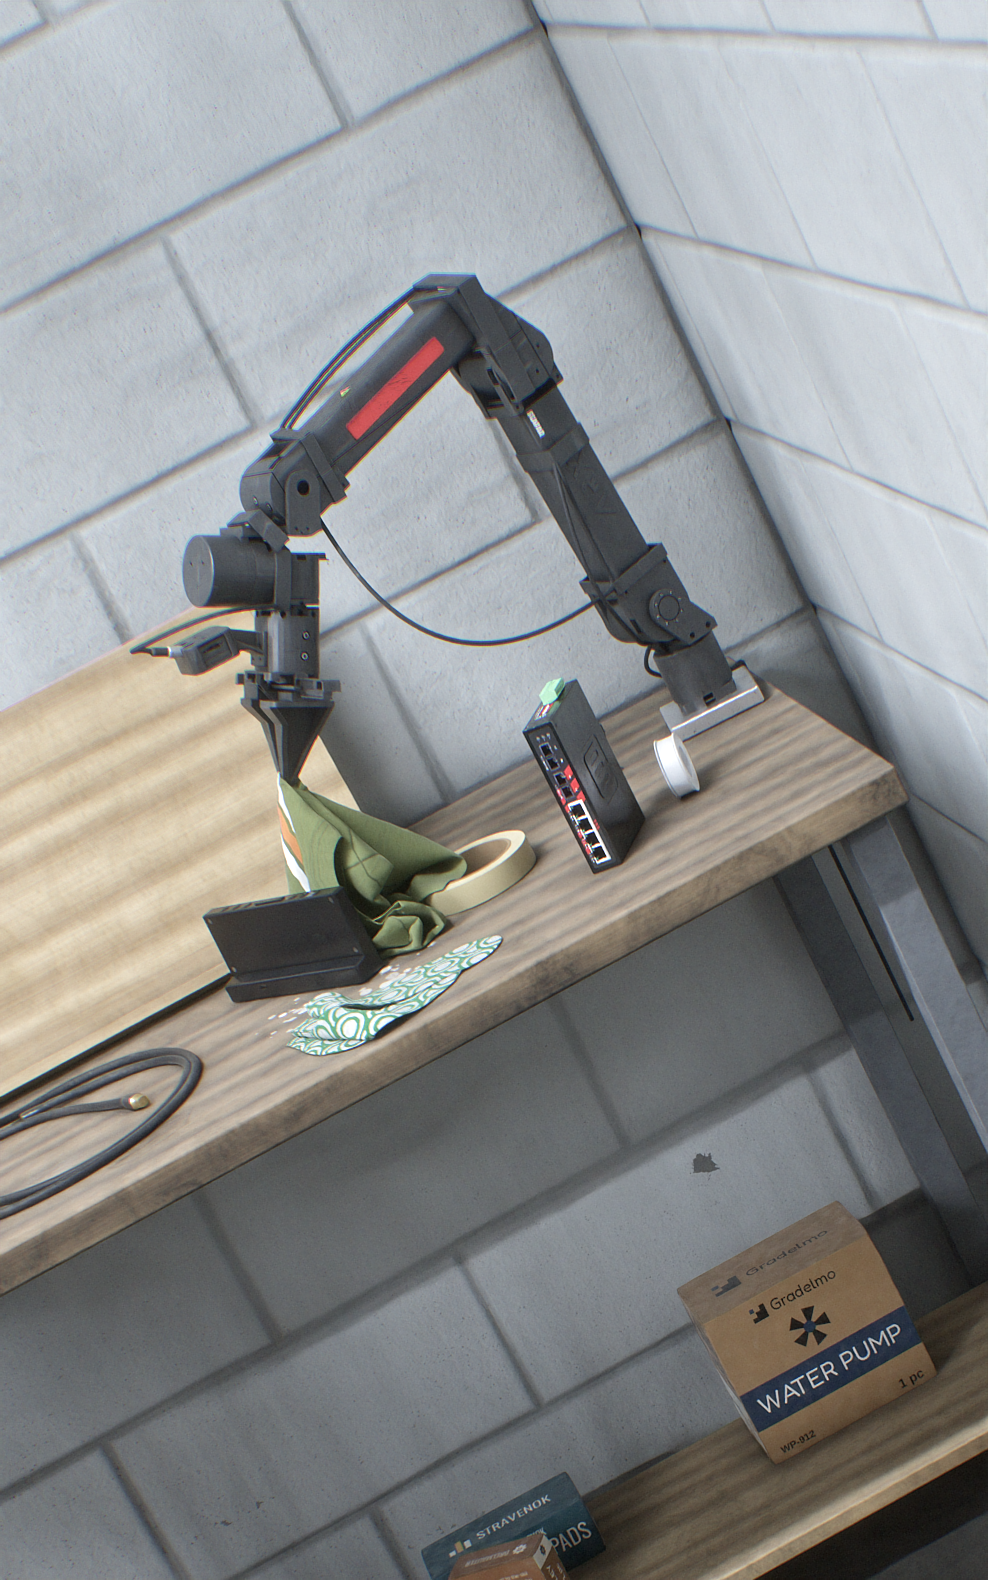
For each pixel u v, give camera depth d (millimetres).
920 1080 4071
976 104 2481
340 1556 4075
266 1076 3356
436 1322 4025
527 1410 4076
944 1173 4019
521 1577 3750
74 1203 3290
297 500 3419
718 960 3983
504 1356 4053
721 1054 4013
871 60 2661
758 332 3474
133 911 3661
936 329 2871
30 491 3696
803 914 3905
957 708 3497
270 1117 3287
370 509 3773
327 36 3640
